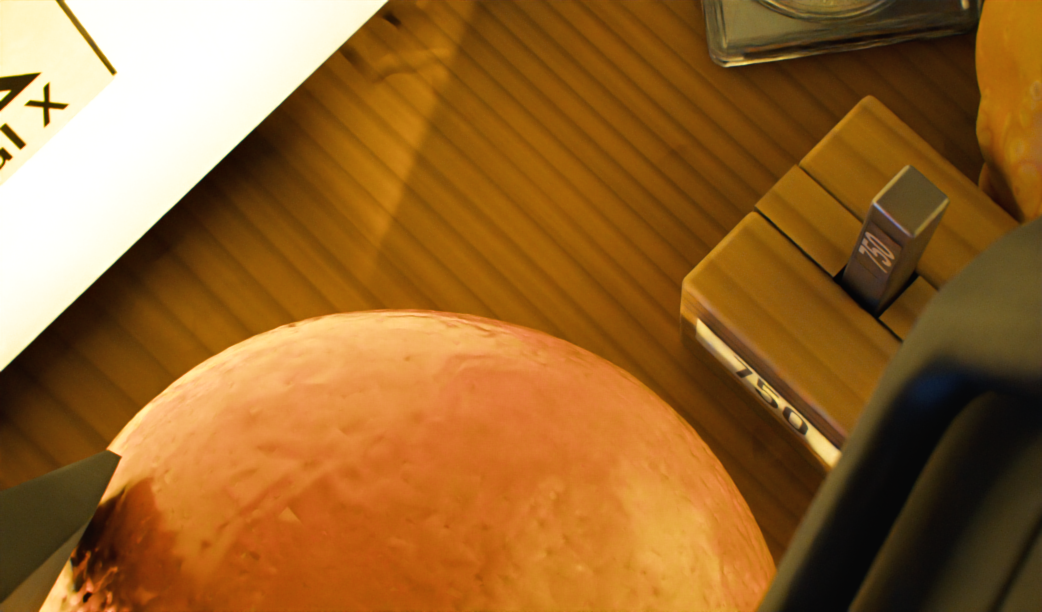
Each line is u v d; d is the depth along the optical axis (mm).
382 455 167
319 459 167
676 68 347
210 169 335
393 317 188
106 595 169
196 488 170
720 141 343
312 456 167
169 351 342
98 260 327
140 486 175
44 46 261
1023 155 293
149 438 180
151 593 166
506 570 162
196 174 332
